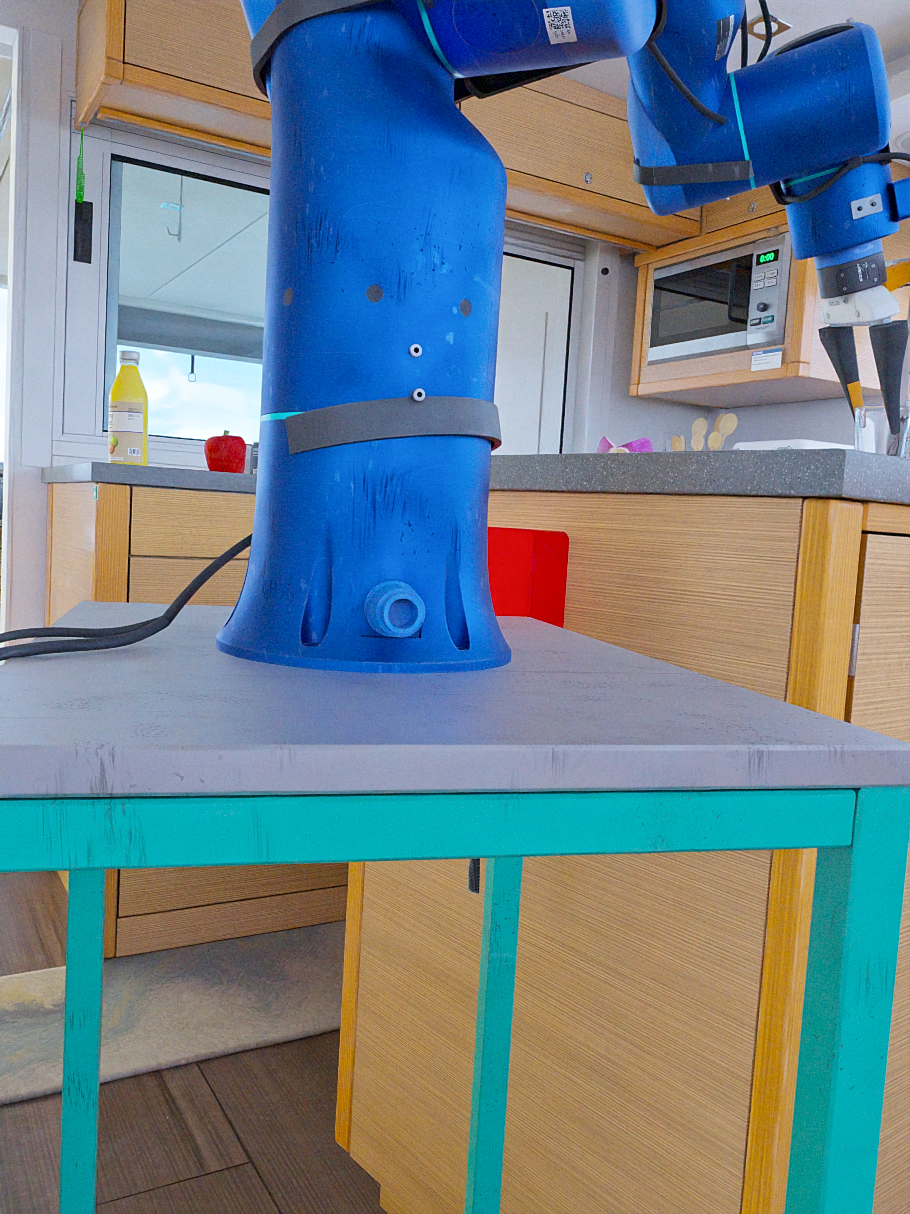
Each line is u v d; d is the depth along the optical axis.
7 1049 1.552
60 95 2.250
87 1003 0.727
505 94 2.432
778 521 0.771
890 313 0.955
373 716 0.365
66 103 2.263
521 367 3.522
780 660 0.770
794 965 0.764
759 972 0.787
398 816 0.324
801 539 0.755
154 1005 1.715
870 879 0.371
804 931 0.766
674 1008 0.850
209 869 1.974
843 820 0.367
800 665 0.756
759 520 0.783
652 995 0.868
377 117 0.465
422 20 0.482
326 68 0.470
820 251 0.958
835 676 0.758
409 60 0.487
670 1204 0.855
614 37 0.473
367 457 0.477
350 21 0.471
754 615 0.787
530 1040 0.985
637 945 0.880
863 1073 0.379
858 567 0.770
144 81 2.011
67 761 0.295
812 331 2.490
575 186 2.562
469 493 0.505
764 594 0.780
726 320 2.697
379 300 0.471
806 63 0.831
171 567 1.877
